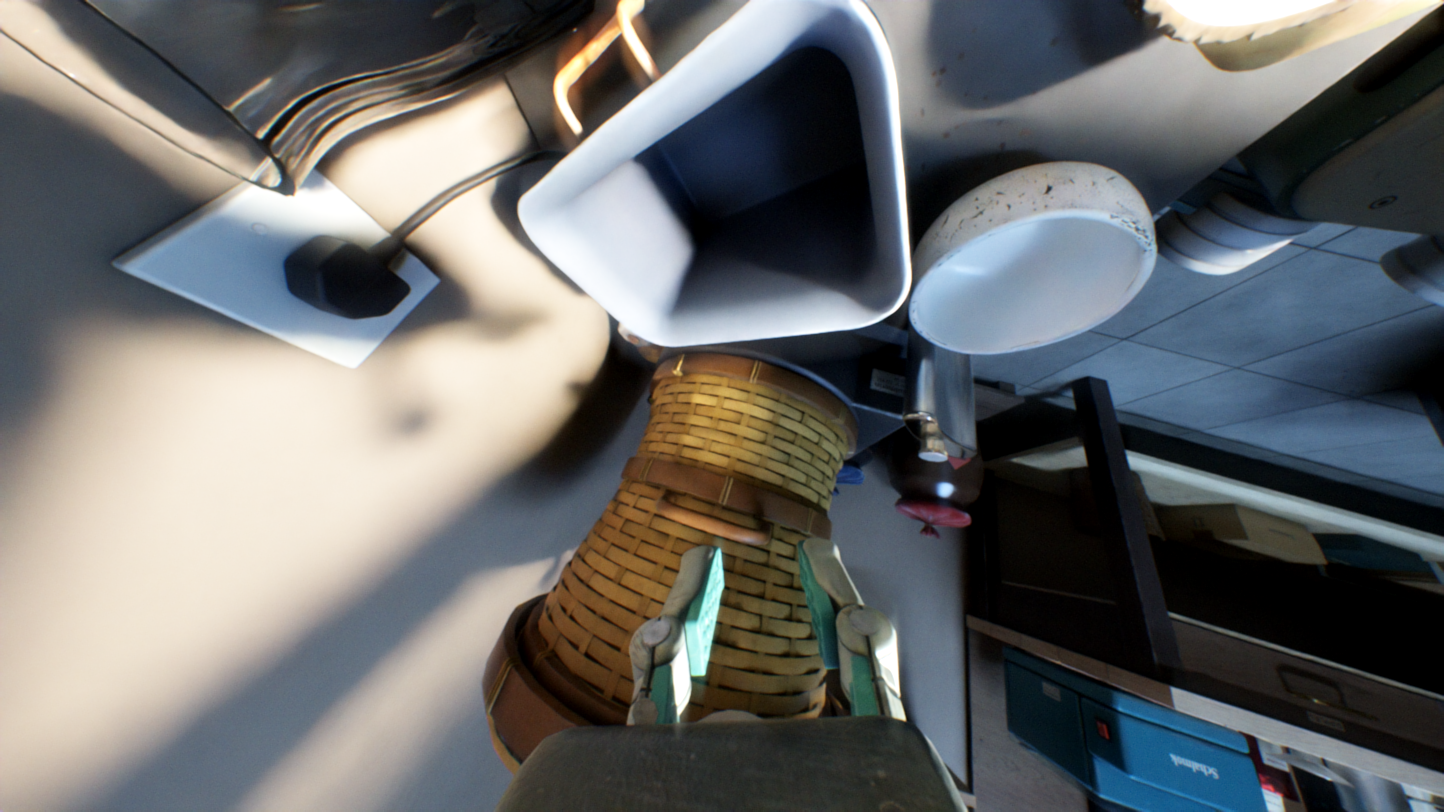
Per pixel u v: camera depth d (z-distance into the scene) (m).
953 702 1.066
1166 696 0.631
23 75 0.101
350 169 0.179
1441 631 1.125
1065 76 0.161
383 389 0.223
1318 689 0.669
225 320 0.152
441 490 0.289
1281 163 0.222
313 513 0.204
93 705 0.144
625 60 0.207
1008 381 1.123
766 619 0.232
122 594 0.144
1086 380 0.991
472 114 0.230
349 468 0.216
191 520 0.158
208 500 0.161
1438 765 0.625
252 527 0.179
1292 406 0.878
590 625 0.219
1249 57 0.111
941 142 0.198
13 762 0.129
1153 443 1.198
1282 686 0.668
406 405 0.241
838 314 0.176
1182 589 1.258
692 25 0.183
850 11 0.076
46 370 0.116
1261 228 0.275
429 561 0.296
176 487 0.151
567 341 0.403
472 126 0.232
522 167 0.279
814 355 0.315
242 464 0.169
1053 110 0.172
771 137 0.219
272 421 0.176
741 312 0.213
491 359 0.302
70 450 0.124
